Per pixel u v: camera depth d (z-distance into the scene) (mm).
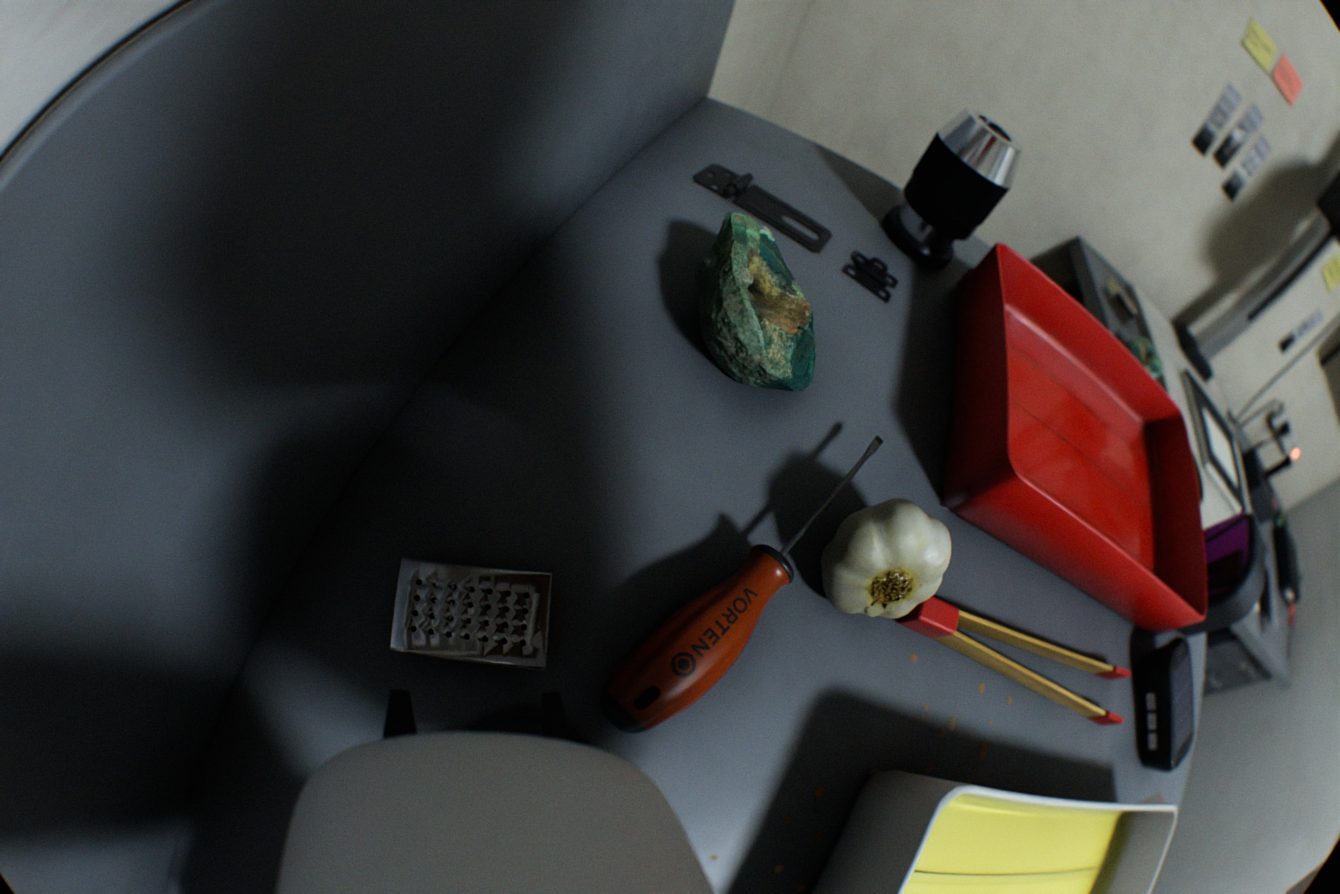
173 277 59
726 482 187
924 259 275
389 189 110
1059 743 155
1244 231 369
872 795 129
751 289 200
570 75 156
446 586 141
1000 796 102
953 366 243
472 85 114
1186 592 175
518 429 182
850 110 725
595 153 219
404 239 128
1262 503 461
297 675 125
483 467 173
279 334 98
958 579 186
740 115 325
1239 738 441
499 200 167
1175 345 566
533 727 133
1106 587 178
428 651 131
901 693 161
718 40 274
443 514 162
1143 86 359
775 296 202
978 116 201
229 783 97
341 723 122
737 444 196
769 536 181
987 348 207
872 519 149
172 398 70
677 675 130
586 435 186
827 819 135
